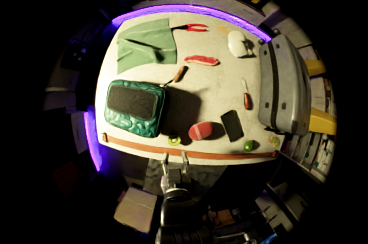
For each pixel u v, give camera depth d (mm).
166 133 352
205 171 580
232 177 1129
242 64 301
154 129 260
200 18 235
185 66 300
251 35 254
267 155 409
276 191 959
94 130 877
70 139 446
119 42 228
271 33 499
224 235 193
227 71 309
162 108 251
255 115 353
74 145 495
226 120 343
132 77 296
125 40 222
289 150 959
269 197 994
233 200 1325
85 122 776
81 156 745
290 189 770
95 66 665
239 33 221
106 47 613
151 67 293
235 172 1108
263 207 973
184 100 328
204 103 334
